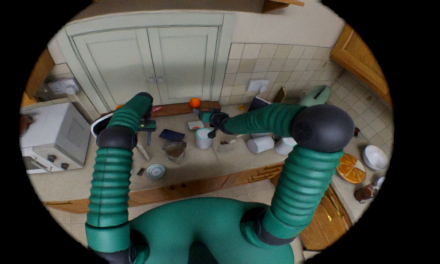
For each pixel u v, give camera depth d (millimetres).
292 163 264
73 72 739
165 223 444
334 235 897
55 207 957
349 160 923
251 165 935
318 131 212
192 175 868
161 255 383
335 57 1014
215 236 429
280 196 292
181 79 990
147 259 371
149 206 1507
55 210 1337
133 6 579
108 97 958
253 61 974
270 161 961
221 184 1333
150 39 728
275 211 306
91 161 872
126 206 331
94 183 317
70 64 699
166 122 1117
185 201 500
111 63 786
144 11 610
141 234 414
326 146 215
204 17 680
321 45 970
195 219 459
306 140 228
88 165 854
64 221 1282
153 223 442
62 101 871
